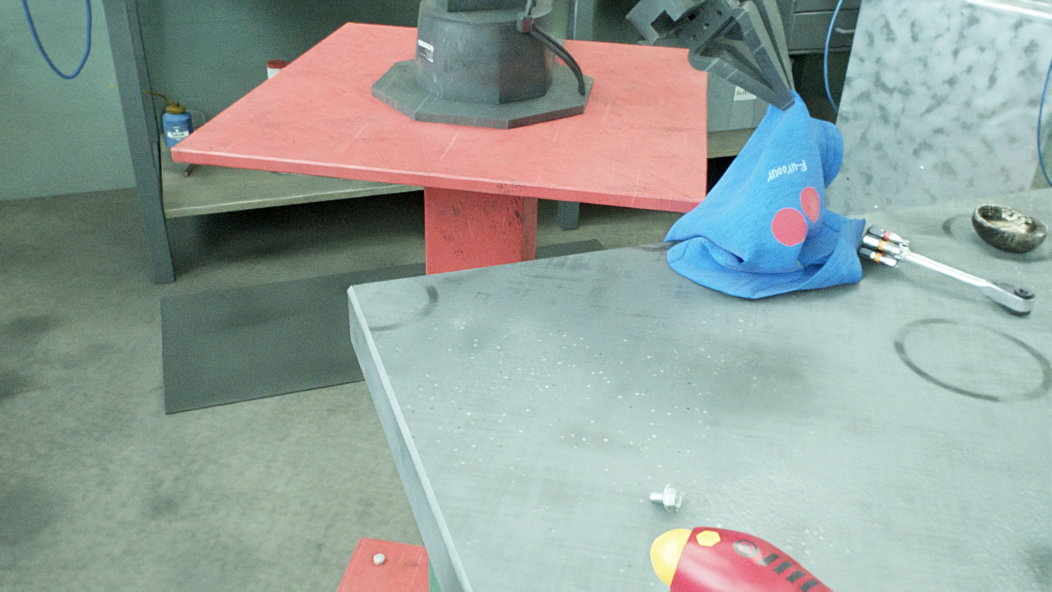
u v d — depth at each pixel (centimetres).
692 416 50.0
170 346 213.7
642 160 75.9
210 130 78.5
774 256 60.4
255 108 83.7
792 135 62.4
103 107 276.7
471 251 93.7
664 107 87.8
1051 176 186.4
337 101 86.2
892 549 41.9
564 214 271.2
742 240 60.2
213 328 220.9
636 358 54.7
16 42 260.5
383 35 106.9
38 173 279.5
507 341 55.8
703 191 70.8
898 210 74.5
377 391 54.7
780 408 50.9
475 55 82.3
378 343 55.2
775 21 63.2
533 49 83.8
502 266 64.1
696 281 62.8
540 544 41.5
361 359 59.4
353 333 61.3
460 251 94.0
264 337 218.3
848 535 42.6
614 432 48.6
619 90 91.9
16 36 259.7
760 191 61.1
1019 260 67.5
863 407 51.2
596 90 91.7
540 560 40.6
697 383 52.7
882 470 46.6
